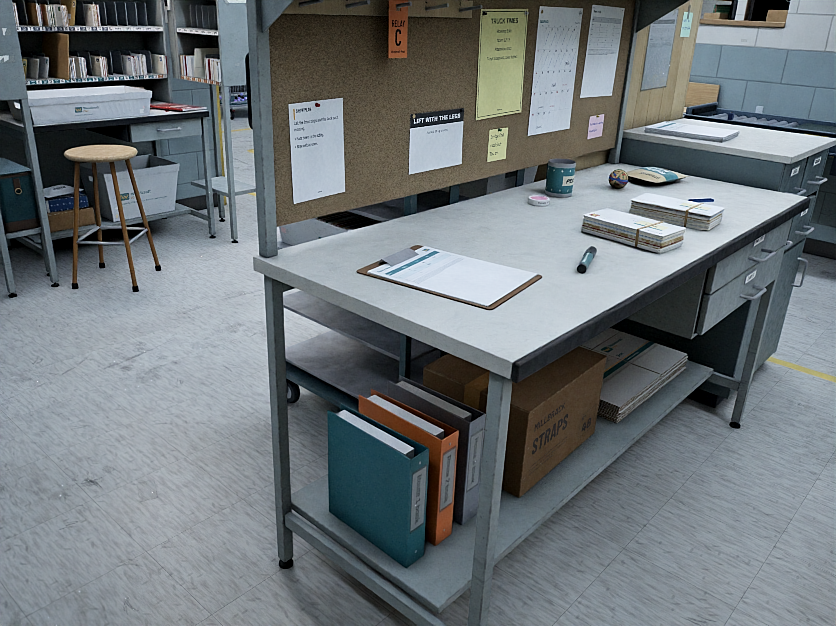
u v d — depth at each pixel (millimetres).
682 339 2684
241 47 3922
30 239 3782
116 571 1812
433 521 1641
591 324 1268
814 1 4122
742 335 2527
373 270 1452
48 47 3802
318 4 1423
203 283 3653
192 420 2472
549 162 2094
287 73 1430
